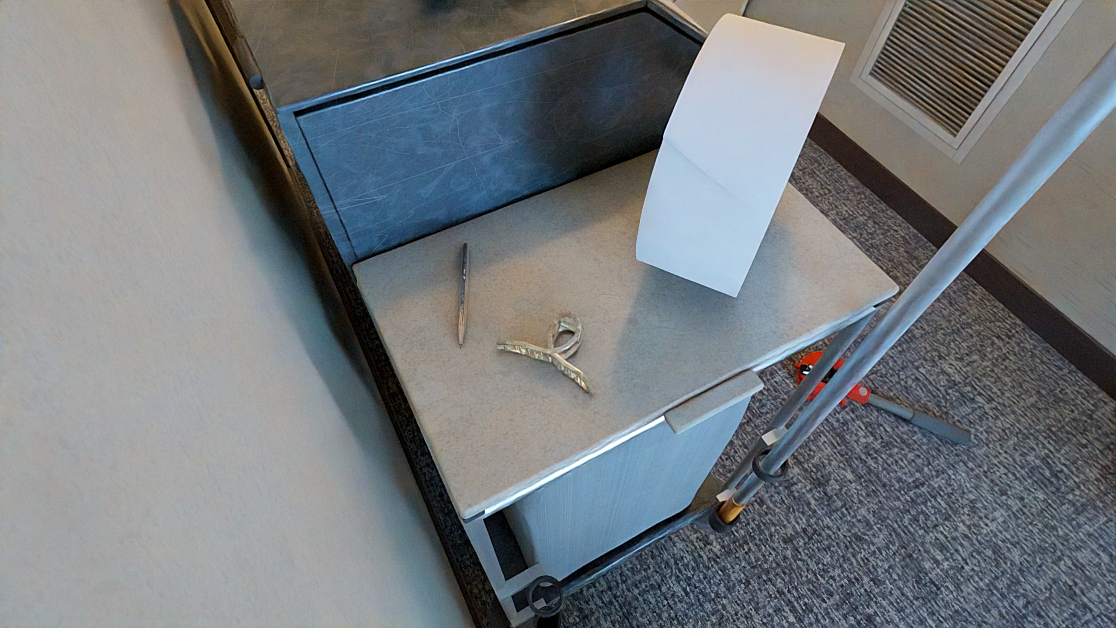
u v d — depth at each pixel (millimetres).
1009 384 1700
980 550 1450
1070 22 1432
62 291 167
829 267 626
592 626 1352
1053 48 1482
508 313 591
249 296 422
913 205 1990
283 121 478
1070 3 1414
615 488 813
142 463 169
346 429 617
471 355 564
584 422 528
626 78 624
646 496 940
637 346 571
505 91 561
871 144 2055
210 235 385
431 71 517
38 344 145
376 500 606
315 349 653
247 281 440
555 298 602
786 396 1673
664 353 567
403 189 590
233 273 403
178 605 155
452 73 520
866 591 1397
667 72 647
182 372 230
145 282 233
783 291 609
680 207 472
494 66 535
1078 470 1563
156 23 563
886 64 1887
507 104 574
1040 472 1559
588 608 1372
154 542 157
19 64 208
